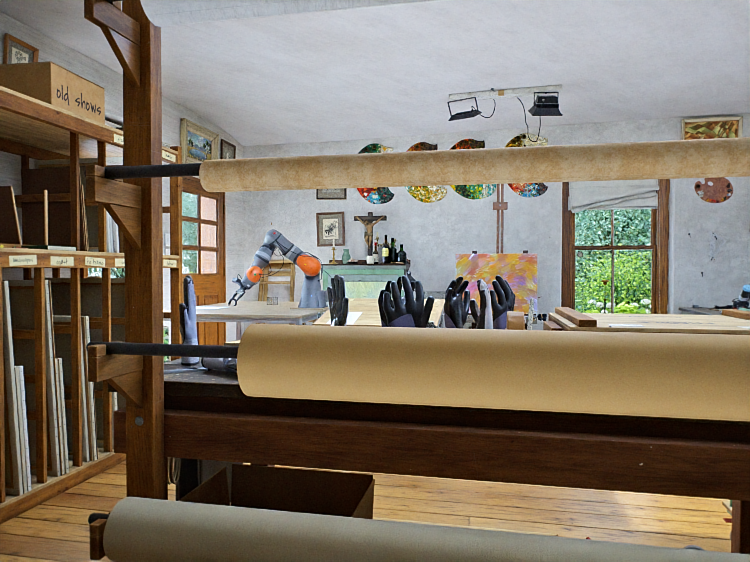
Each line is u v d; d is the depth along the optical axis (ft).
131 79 4.216
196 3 3.629
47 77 10.107
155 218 4.314
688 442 3.735
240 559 3.566
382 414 4.287
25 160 12.194
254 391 3.573
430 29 12.735
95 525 3.842
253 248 23.201
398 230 21.955
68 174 11.184
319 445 4.190
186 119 18.498
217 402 4.564
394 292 5.064
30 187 11.392
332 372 3.388
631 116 19.695
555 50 13.954
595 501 9.454
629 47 13.764
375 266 20.841
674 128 19.860
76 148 11.045
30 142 12.057
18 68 10.192
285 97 17.779
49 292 9.485
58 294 12.312
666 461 3.704
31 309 9.586
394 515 8.909
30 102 9.073
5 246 9.603
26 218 11.490
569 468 3.829
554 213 20.747
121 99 15.675
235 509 3.783
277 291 23.031
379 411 4.291
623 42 13.458
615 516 8.882
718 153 3.048
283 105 18.651
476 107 18.826
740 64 14.898
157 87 4.329
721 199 19.585
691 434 3.849
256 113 19.587
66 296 12.275
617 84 16.509
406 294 5.082
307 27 12.654
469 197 21.319
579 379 3.098
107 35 3.956
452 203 21.504
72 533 8.292
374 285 20.946
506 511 9.062
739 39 13.285
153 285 4.294
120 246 12.938
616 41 13.399
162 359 4.416
